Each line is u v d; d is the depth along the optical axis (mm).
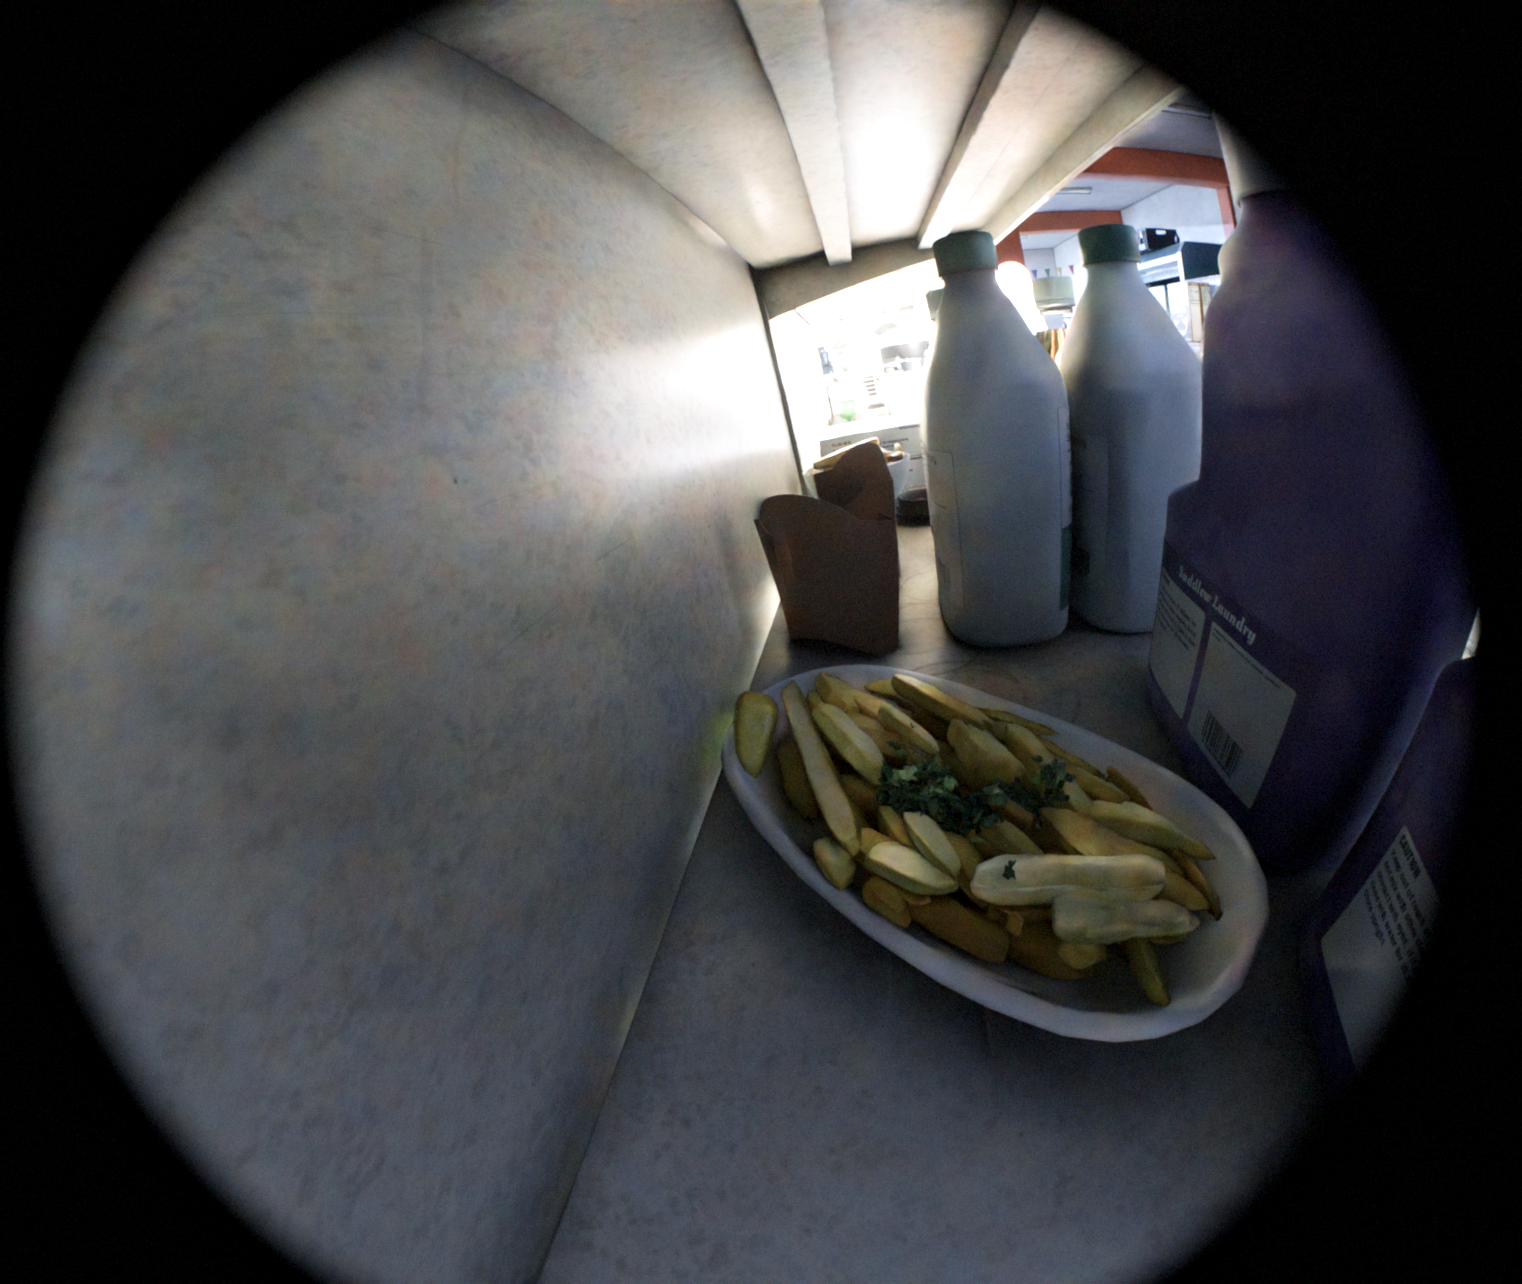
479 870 132
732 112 200
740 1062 153
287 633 86
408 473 119
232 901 67
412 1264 68
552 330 183
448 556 133
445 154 114
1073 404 263
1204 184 2546
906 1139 118
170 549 61
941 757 201
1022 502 269
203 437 65
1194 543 171
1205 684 174
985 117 194
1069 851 142
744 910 210
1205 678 174
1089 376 238
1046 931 141
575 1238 105
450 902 120
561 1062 146
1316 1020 84
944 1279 78
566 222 190
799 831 217
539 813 161
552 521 182
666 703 260
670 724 262
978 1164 105
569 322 195
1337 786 109
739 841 246
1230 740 157
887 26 124
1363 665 92
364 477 106
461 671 135
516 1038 131
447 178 118
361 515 105
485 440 148
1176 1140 86
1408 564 70
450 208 122
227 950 63
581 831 181
